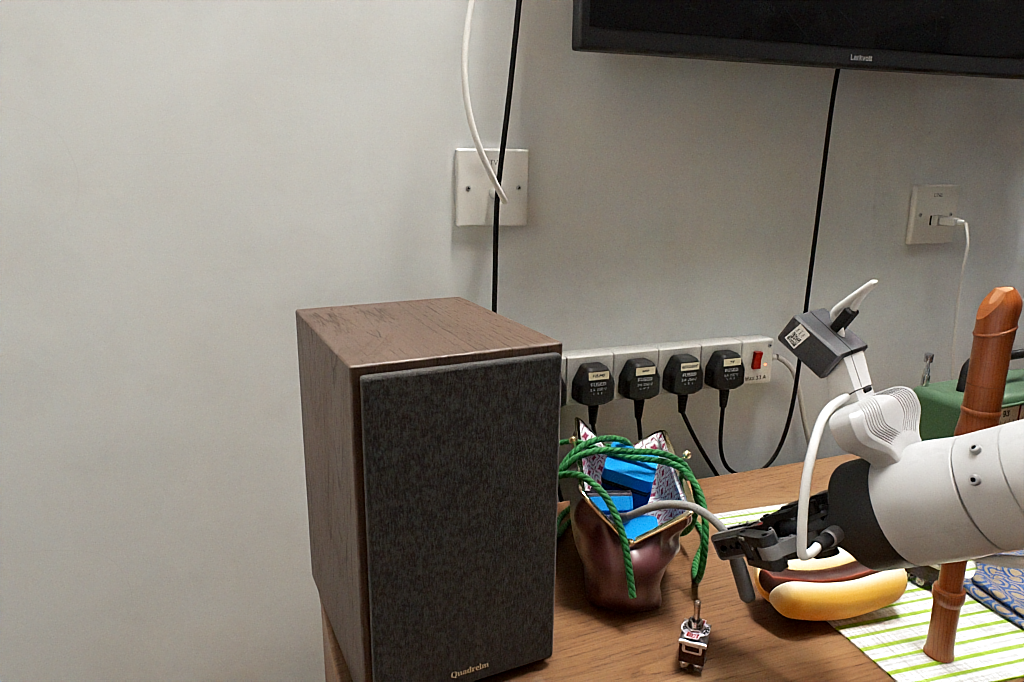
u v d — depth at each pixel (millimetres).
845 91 940
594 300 883
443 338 531
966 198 1055
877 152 980
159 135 685
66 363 702
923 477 427
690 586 685
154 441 746
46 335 690
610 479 696
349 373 459
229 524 792
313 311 623
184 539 779
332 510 558
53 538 734
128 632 781
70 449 720
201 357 743
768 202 938
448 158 783
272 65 704
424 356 482
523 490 524
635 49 728
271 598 828
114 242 692
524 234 833
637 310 907
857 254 1008
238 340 752
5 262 666
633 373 863
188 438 757
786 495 876
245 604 819
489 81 780
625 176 860
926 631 618
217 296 735
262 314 754
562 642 604
